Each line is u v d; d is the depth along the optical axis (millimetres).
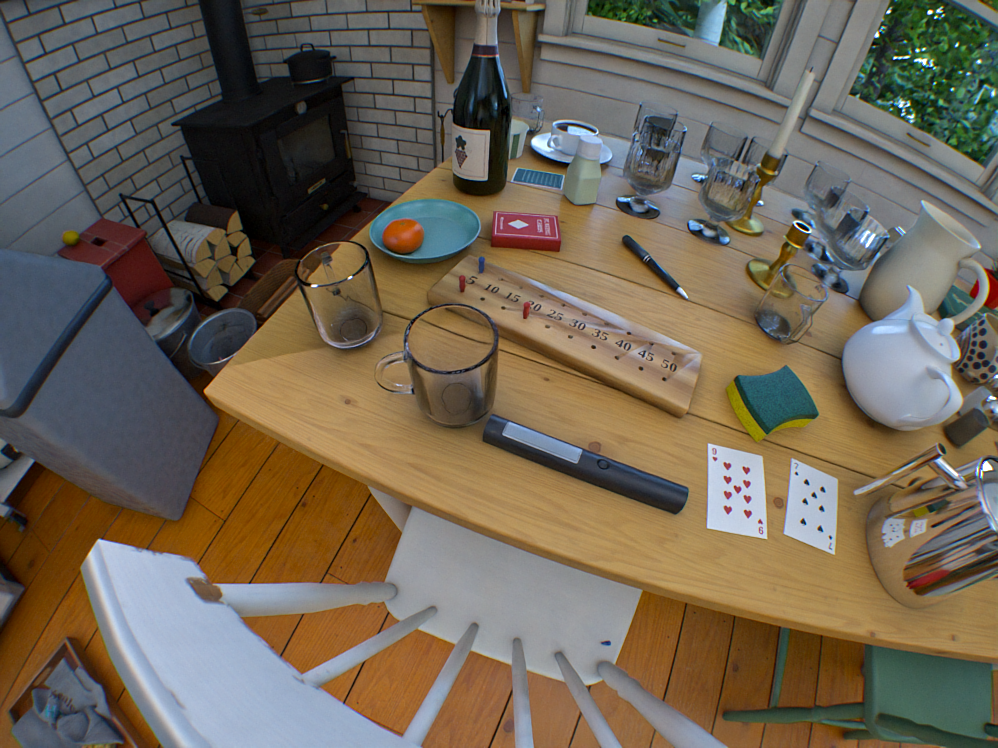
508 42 1233
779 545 309
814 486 346
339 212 1678
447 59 1295
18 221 860
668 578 293
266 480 1062
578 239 562
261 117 1084
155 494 843
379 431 358
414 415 371
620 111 1303
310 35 1360
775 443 378
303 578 911
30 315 482
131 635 116
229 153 1196
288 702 148
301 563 934
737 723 734
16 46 598
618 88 1240
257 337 415
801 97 453
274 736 119
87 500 928
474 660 835
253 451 1112
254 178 1256
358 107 1604
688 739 233
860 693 743
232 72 1139
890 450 376
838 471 357
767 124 1126
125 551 156
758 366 440
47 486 919
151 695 102
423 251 514
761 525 321
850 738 652
